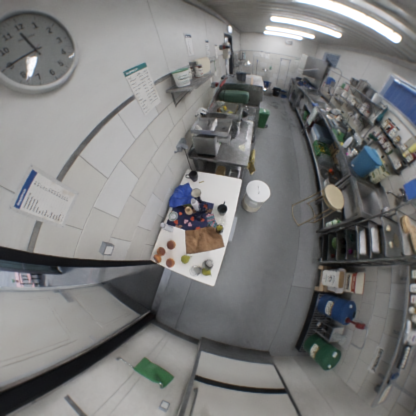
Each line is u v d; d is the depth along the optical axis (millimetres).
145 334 1006
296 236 1584
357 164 837
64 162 296
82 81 217
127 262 780
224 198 1085
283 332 1048
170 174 1123
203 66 814
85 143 357
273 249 1584
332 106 1563
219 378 538
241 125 1500
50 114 178
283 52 1952
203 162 1976
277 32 1233
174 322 1355
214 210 1055
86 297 994
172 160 1088
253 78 1535
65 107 216
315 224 1583
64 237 341
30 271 1045
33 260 197
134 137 611
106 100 357
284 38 1480
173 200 1084
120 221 675
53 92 148
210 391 385
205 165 2125
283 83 3042
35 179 200
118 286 1659
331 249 1171
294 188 1891
